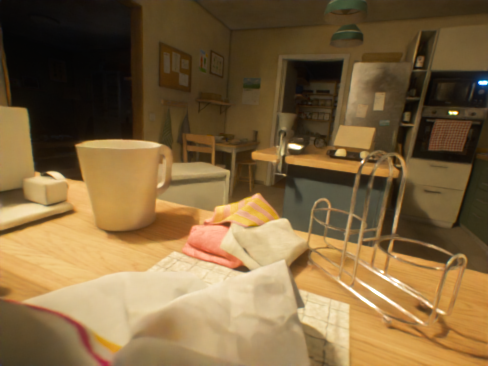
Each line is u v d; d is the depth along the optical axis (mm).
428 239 2764
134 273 268
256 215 399
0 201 463
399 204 310
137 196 418
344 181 1513
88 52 6502
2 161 457
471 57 2717
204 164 1871
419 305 301
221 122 4450
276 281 211
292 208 1667
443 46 2784
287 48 3943
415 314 286
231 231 371
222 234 372
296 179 1621
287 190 1656
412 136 3060
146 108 2789
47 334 146
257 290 210
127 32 4775
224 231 383
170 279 276
